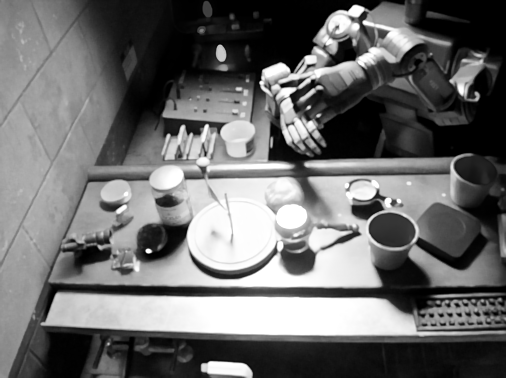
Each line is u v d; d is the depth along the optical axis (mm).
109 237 1127
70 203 1281
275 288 1042
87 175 1344
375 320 981
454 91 915
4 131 988
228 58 2080
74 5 1301
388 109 1552
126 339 1285
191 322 1027
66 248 1100
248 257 1073
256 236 1114
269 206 1182
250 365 1196
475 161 1125
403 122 1608
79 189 1335
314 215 1169
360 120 3102
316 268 1060
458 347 1162
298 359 1193
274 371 1178
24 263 1055
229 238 1118
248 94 1791
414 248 1067
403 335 934
